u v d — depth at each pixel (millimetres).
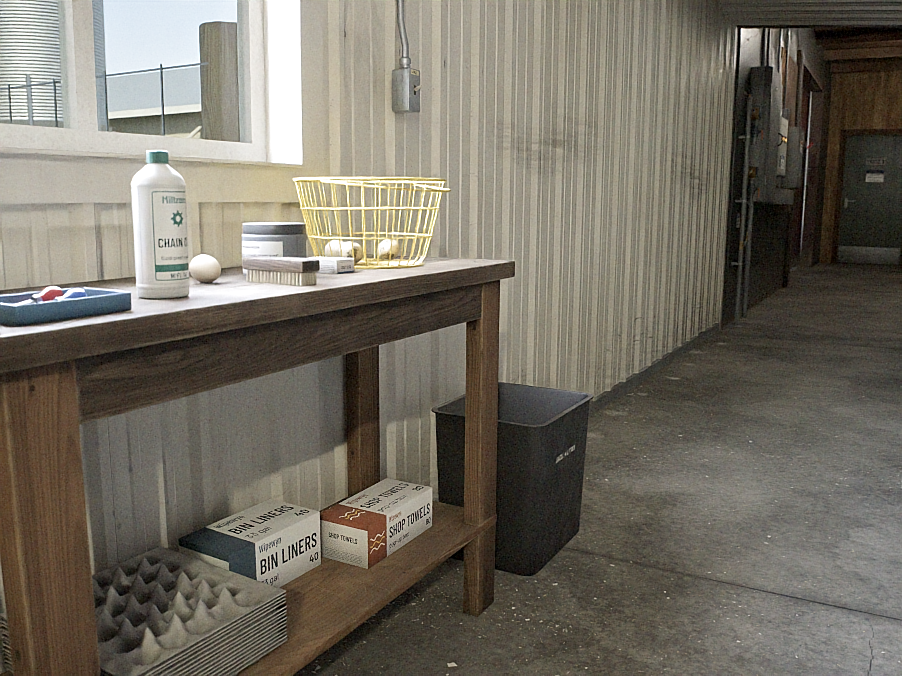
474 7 2359
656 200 4218
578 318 3319
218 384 1060
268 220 1676
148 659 1085
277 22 1707
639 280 4089
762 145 6223
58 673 877
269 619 1232
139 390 948
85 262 1295
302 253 1353
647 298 4257
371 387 1942
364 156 1964
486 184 2531
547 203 2979
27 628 841
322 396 1898
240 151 1702
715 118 5304
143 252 1052
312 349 1226
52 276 1264
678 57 4417
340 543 1600
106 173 1307
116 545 1397
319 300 1193
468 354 1740
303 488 1865
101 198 1303
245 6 1687
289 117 1726
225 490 1645
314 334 1227
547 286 3040
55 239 1263
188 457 1551
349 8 1859
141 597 1242
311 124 1744
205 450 1563
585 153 3279
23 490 824
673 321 4734
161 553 1391
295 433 1829
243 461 1687
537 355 3016
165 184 1040
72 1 1324
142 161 1367
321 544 1625
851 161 12634
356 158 1930
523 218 2800
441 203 2269
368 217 2002
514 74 2645
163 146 1524
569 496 2187
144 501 1466
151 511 1482
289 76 1711
